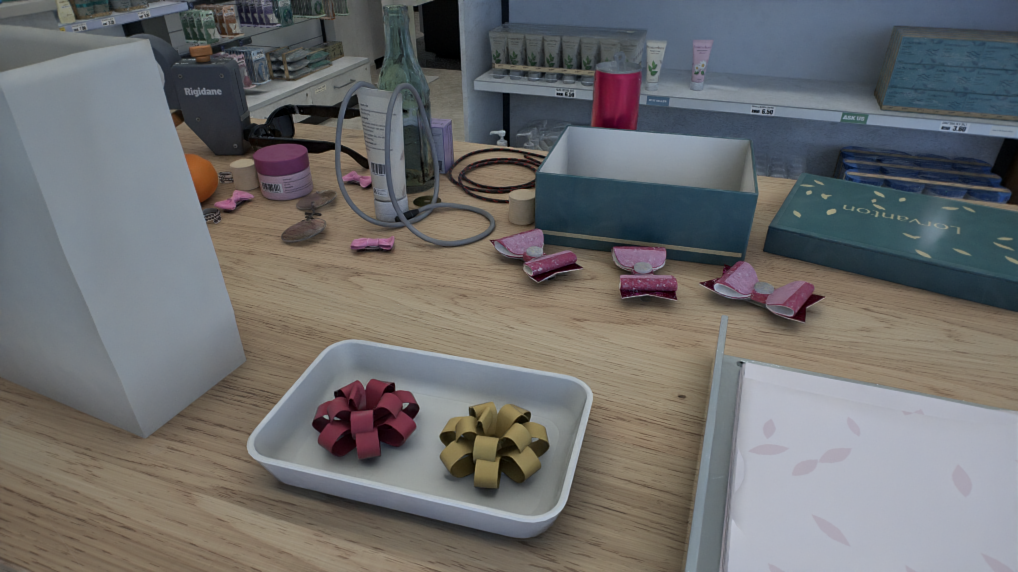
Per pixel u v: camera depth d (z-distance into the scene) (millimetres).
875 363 477
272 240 652
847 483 358
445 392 442
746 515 341
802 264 602
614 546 346
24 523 361
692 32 1984
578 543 347
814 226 606
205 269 432
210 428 424
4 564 340
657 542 348
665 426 422
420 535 353
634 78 704
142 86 365
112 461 400
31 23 2004
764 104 1713
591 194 599
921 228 601
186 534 354
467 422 378
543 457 394
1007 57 1511
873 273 579
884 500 347
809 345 496
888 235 590
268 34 3707
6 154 321
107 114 352
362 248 627
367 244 626
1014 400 441
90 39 378
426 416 425
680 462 396
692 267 599
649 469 391
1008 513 339
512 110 2314
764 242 640
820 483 358
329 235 661
